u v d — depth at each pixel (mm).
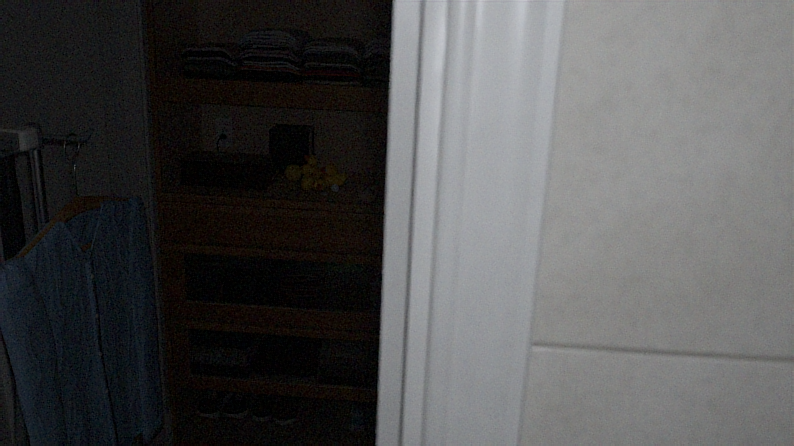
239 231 2510
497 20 345
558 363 409
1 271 1134
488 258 380
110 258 1444
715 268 386
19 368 1178
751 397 408
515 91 352
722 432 416
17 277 1155
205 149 2885
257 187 2550
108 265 1438
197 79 2359
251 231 2507
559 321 401
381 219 2439
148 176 2452
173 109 2544
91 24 2249
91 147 2350
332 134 2833
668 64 356
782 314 392
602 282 393
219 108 2831
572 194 379
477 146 365
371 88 2331
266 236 2509
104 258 1421
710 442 418
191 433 2833
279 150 2730
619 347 404
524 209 368
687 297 392
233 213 2470
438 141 375
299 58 2370
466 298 391
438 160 371
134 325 1563
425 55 362
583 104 365
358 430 2880
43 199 1337
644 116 364
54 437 1270
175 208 2477
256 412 2920
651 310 396
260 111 2824
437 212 378
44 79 2211
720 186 373
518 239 374
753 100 358
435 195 384
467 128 363
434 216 387
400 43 403
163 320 2648
